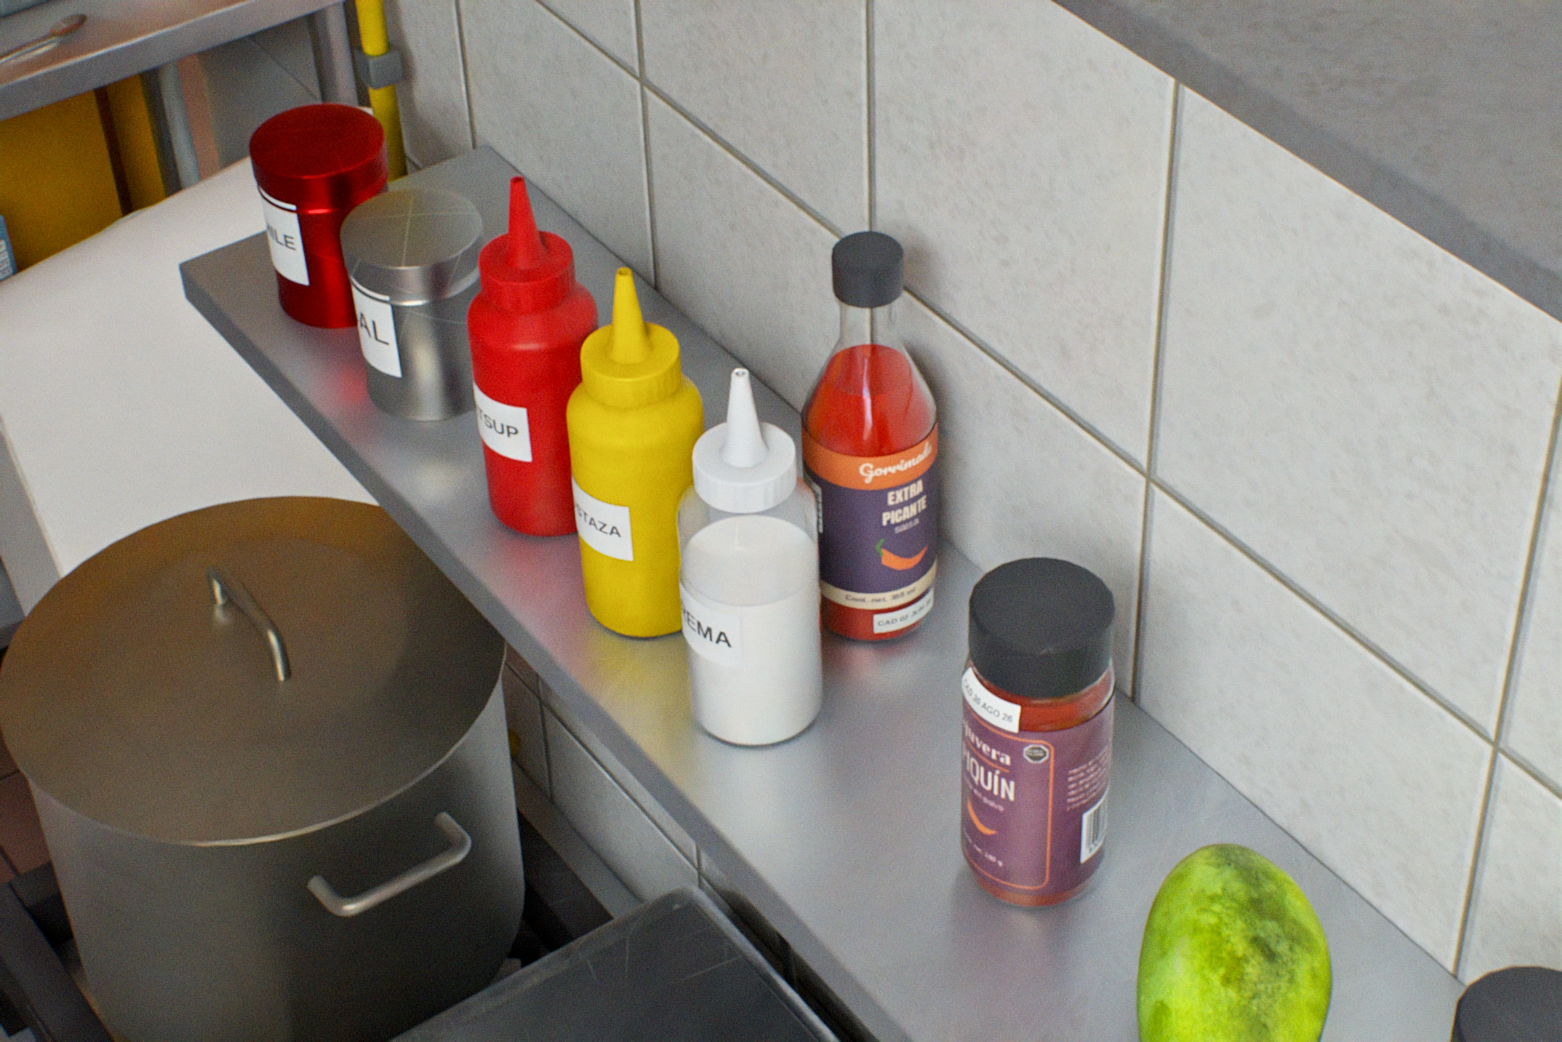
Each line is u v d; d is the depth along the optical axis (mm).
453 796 1636
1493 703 1079
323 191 1476
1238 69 1049
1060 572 1142
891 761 1274
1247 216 1085
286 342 1527
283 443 2821
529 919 1886
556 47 1540
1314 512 1125
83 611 1690
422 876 1583
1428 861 1156
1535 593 1032
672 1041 1572
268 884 1591
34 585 2767
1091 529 1272
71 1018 1786
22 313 2650
